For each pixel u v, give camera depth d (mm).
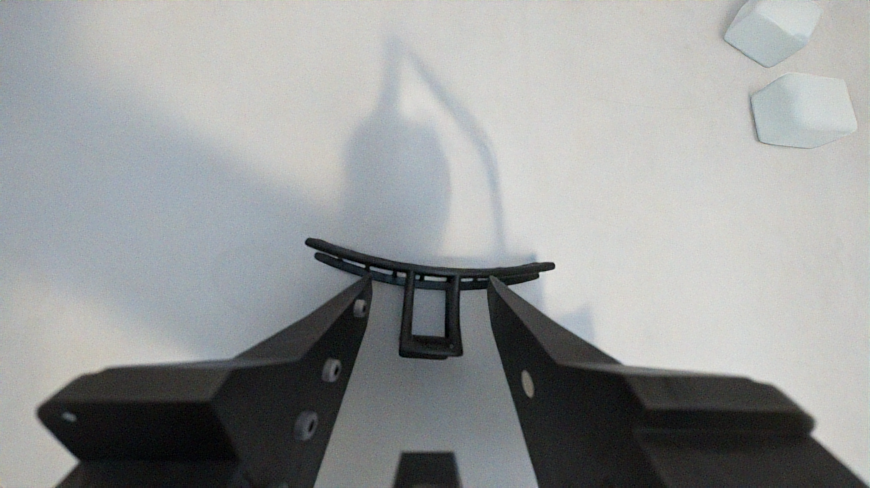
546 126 167
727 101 186
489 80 169
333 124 153
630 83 180
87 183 133
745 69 193
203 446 51
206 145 143
